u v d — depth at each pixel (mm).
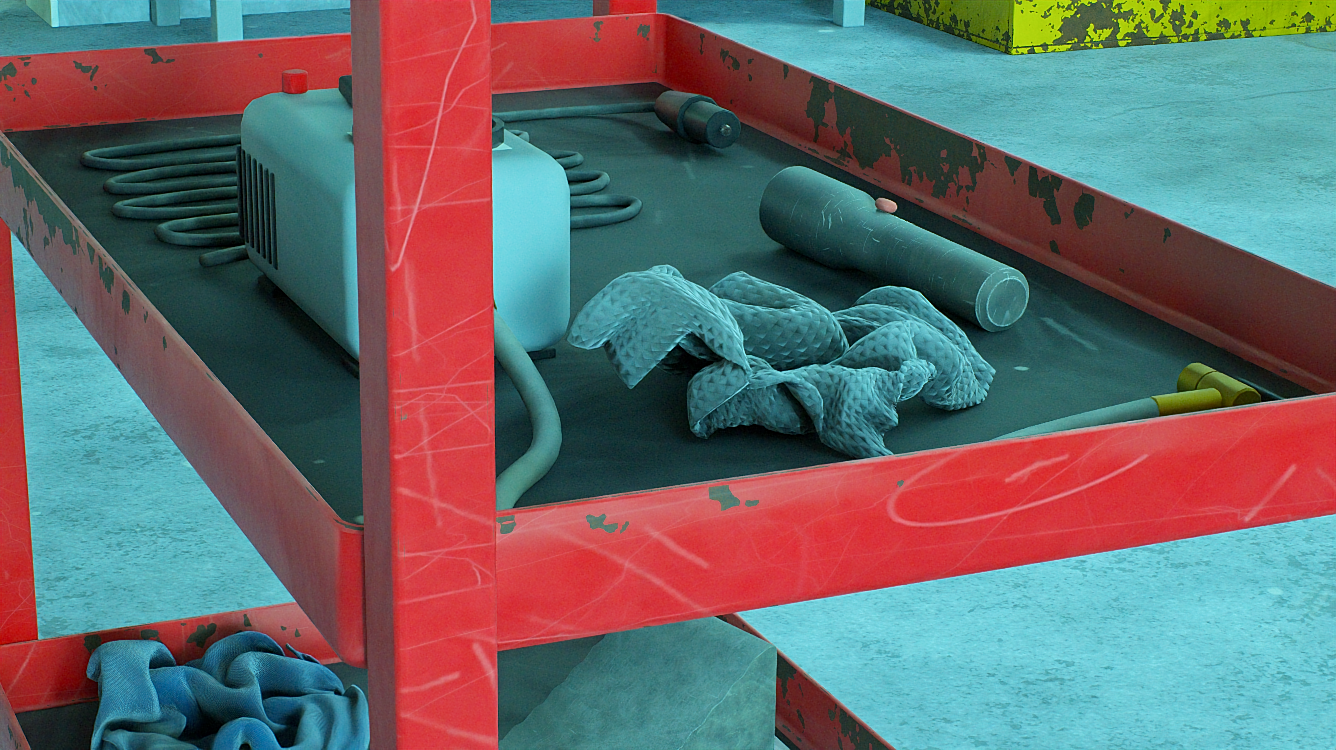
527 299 992
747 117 1436
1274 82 3975
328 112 1055
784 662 1476
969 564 818
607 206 1248
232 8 3947
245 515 835
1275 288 1014
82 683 1504
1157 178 3367
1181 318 1073
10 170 1182
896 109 1281
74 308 1073
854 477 792
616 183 1292
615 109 1435
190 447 899
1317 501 868
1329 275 2931
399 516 701
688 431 937
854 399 903
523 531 751
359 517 852
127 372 986
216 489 869
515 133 1378
